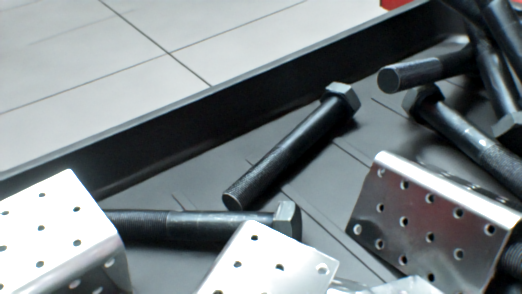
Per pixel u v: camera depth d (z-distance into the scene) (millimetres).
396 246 366
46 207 345
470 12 482
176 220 398
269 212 389
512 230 349
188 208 437
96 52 1136
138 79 1031
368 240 383
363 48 559
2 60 1150
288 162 447
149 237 408
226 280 305
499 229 321
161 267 395
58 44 1183
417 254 354
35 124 948
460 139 440
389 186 379
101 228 338
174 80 1013
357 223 392
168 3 1294
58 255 326
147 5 1298
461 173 435
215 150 495
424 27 590
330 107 483
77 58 1124
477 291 324
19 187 434
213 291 300
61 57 1134
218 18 1201
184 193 454
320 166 461
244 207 419
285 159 446
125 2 1326
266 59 1036
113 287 359
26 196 349
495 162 413
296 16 1164
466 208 337
